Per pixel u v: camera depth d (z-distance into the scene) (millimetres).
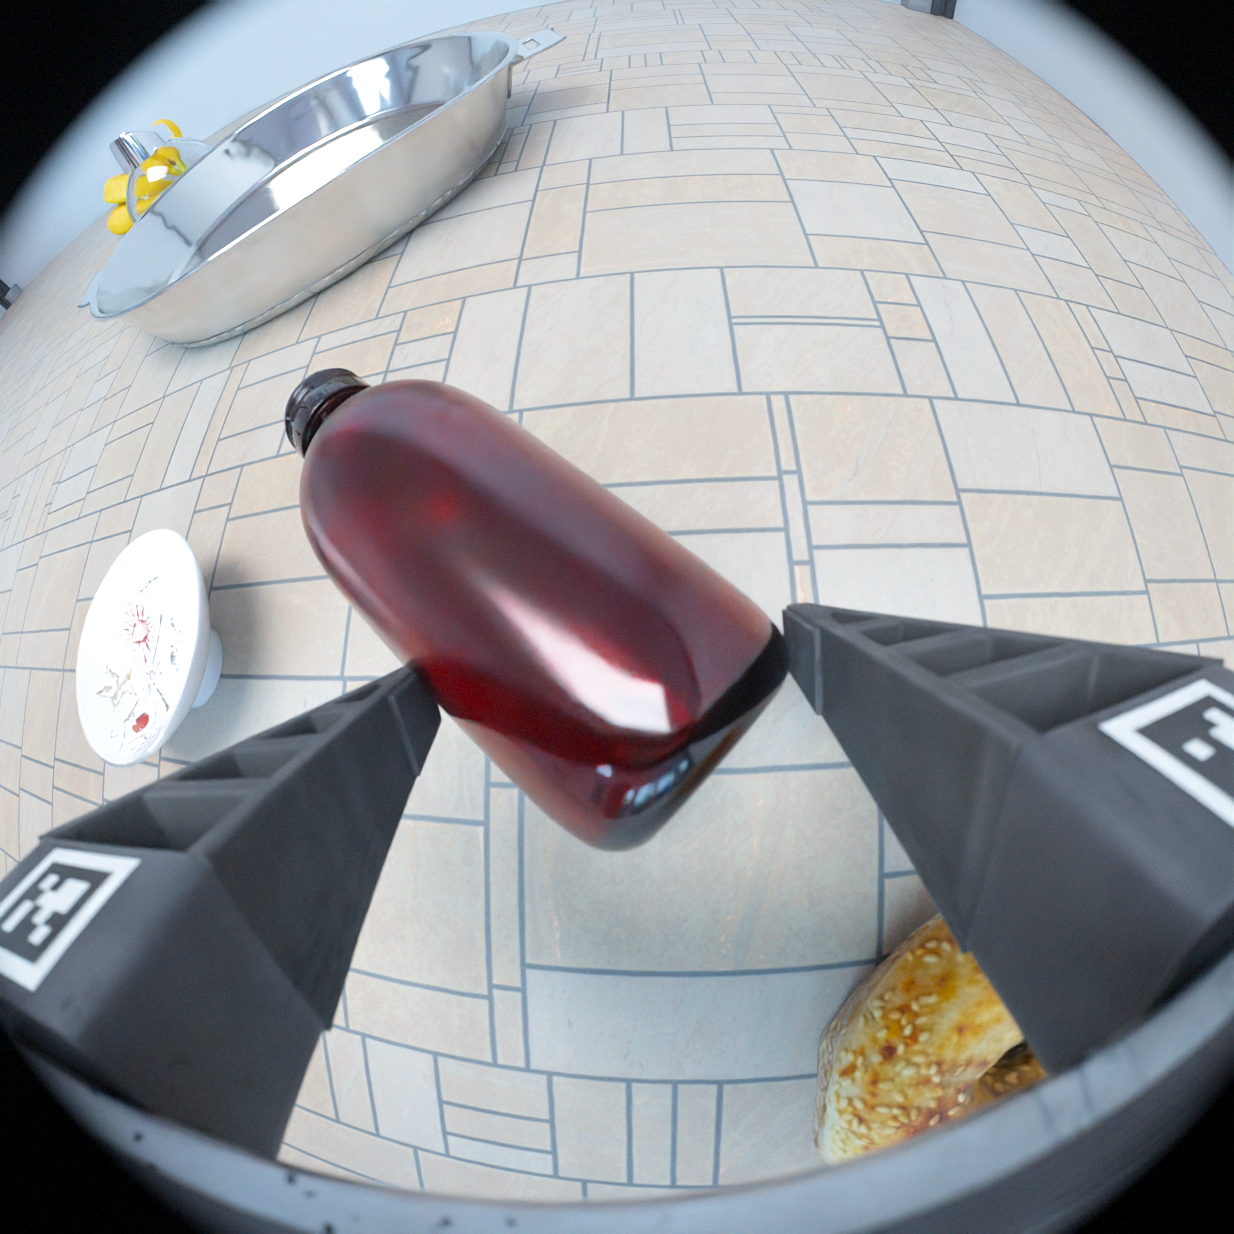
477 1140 99
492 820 125
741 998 107
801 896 112
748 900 114
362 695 87
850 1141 70
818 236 170
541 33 186
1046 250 161
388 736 81
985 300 154
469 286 180
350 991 115
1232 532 119
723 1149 94
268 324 196
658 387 154
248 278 162
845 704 77
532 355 164
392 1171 96
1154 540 123
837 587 132
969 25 280
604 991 111
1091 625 120
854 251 166
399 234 193
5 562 196
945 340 150
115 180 266
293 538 156
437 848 124
